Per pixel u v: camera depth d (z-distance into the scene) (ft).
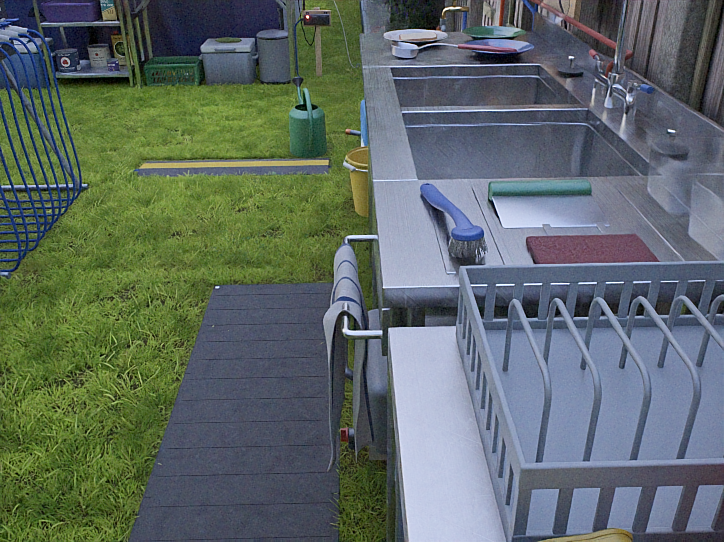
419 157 5.031
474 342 2.220
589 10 6.491
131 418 6.365
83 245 9.587
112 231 10.026
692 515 1.792
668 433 2.062
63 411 6.489
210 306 8.137
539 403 2.190
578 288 2.732
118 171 12.081
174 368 7.108
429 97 6.272
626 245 2.940
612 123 4.571
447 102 6.297
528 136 4.973
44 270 8.901
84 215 10.540
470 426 2.148
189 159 12.711
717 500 1.835
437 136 4.959
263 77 17.513
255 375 6.956
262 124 14.556
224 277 8.708
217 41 17.281
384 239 3.086
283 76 17.460
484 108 4.922
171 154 12.670
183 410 6.497
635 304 2.213
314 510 5.431
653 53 5.862
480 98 6.286
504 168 5.085
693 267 2.449
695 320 2.556
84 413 6.331
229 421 6.354
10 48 10.289
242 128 14.137
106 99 16.417
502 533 1.789
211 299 8.278
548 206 3.327
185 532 5.254
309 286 8.516
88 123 14.556
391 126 4.571
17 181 11.632
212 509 5.452
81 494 5.526
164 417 6.441
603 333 2.530
